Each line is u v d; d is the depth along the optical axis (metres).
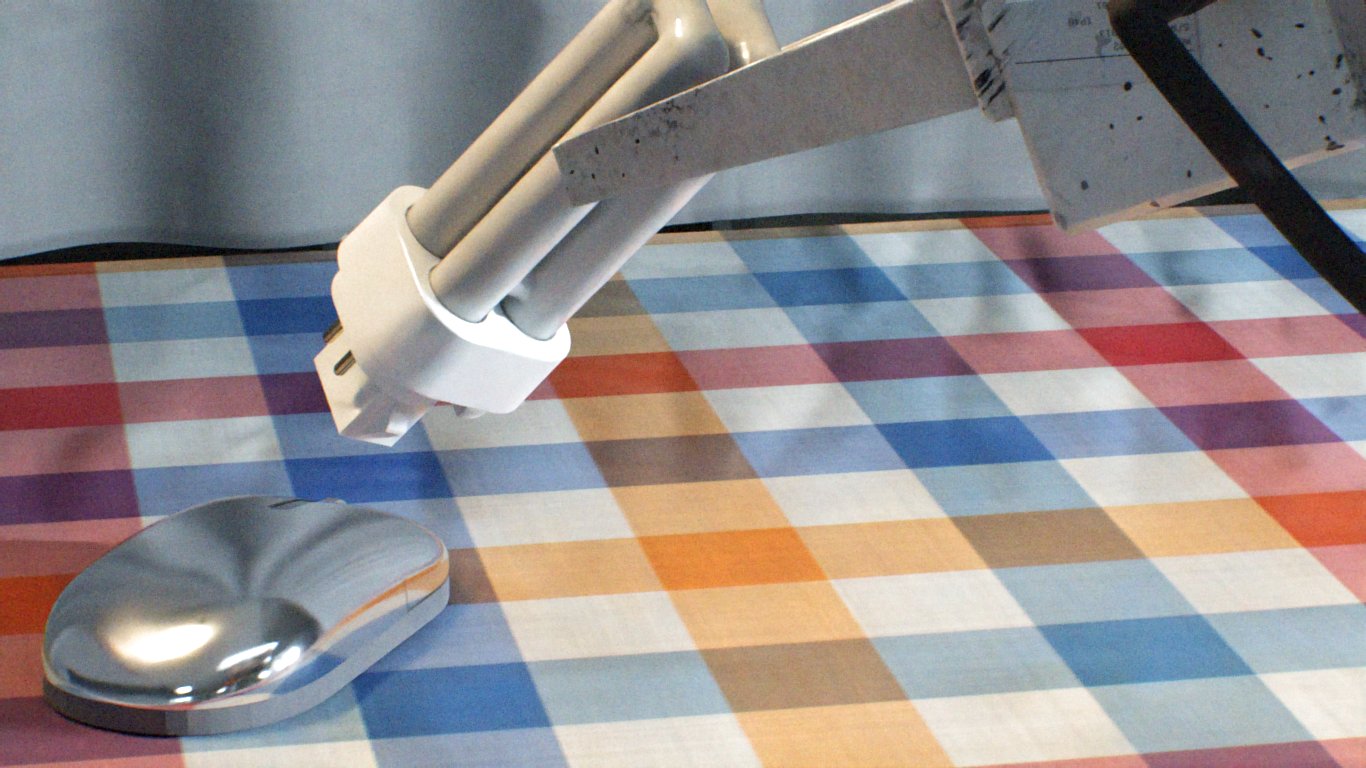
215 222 1.090
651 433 0.923
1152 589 0.817
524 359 0.635
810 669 0.772
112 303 1.035
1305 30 0.496
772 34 0.614
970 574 0.826
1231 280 1.055
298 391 0.957
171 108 1.085
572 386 0.960
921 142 1.122
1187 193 0.509
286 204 1.087
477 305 0.627
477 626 0.796
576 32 1.084
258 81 1.077
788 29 1.109
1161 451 0.908
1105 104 0.511
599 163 0.600
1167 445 0.913
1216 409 0.940
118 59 1.082
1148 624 0.797
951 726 0.743
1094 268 1.067
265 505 0.794
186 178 1.089
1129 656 0.779
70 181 1.087
